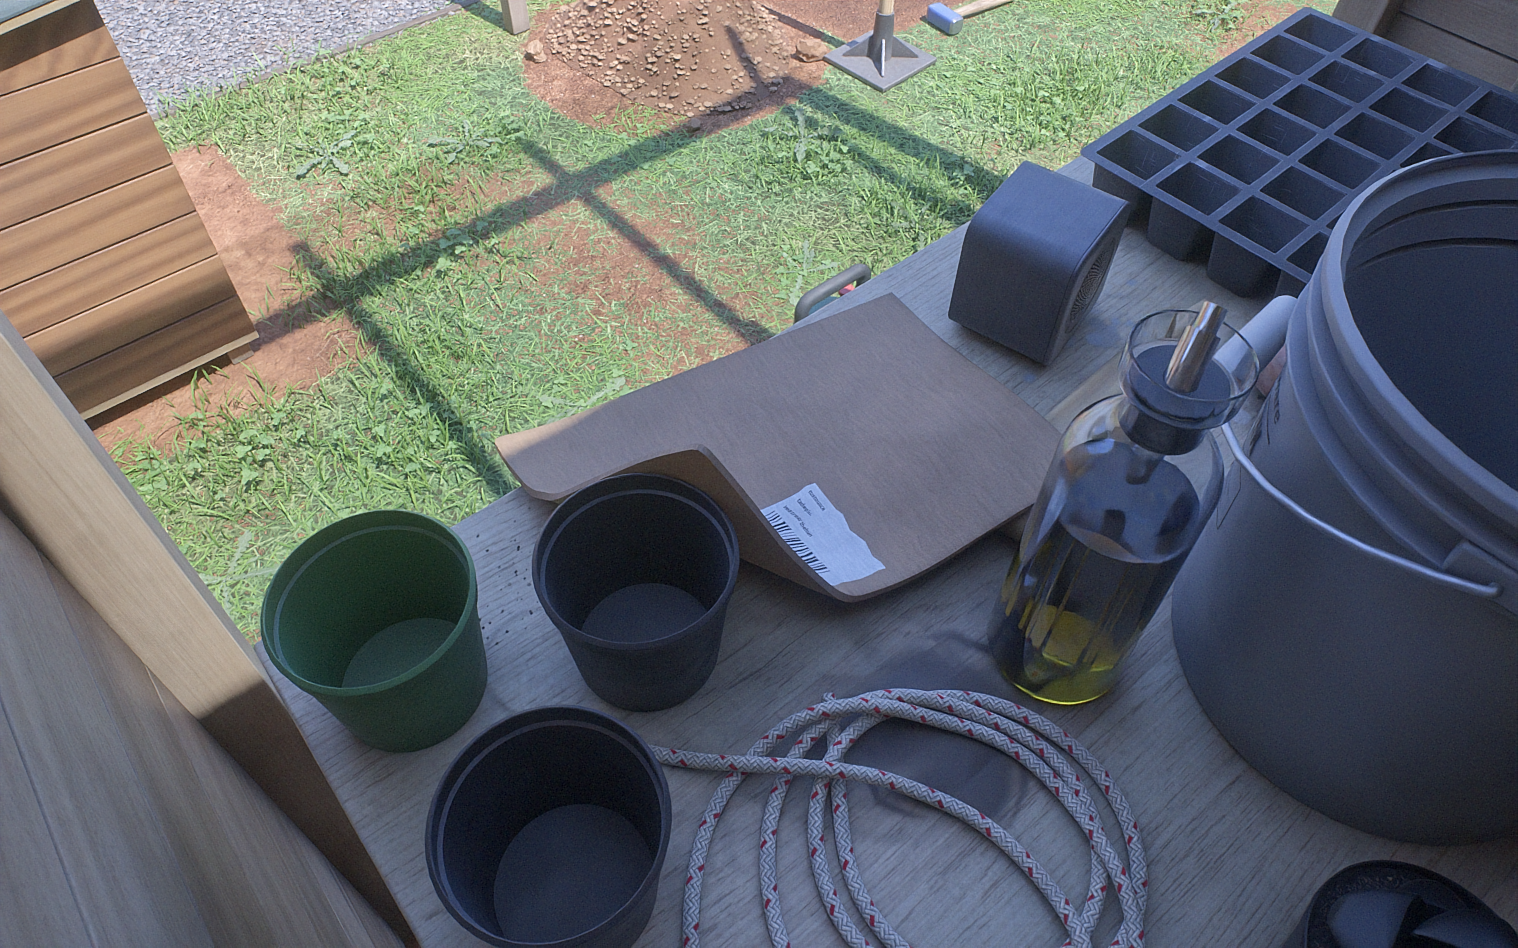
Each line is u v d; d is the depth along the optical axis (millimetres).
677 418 660
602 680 512
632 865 487
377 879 1138
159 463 1765
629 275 2066
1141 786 514
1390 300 498
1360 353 370
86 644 582
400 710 479
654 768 434
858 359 688
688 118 2408
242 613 1581
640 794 466
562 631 477
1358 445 386
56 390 602
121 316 1689
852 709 517
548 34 2634
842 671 554
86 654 567
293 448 1789
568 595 541
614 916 391
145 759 555
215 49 2612
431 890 484
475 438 1797
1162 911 477
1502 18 1442
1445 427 555
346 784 515
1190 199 769
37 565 581
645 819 476
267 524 1689
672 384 679
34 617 509
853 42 2588
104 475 607
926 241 2130
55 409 563
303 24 2675
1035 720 527
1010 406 629
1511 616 351
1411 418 351
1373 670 421
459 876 433
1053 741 525
